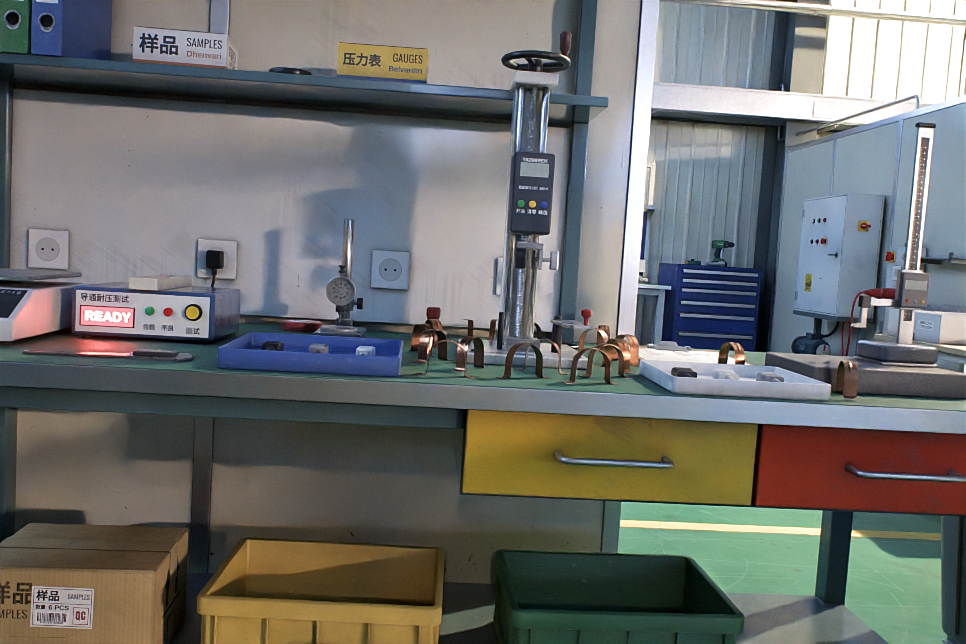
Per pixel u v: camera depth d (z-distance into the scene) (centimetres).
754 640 167.5
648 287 651.3
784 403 119.3
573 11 186.0
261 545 165.3
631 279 190.8
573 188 183.4
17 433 185.9
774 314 680.8
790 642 167.6
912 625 233.0
